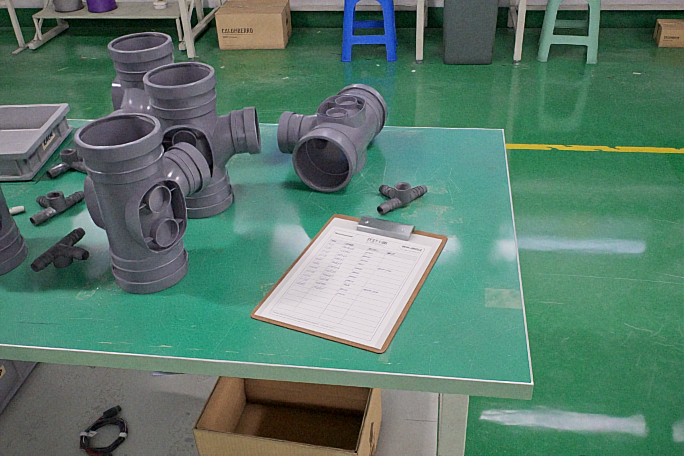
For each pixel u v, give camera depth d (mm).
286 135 1408
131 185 1013
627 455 1737
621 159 3043
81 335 1036
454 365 951
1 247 1160
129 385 1745
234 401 1573
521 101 3623
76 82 4142
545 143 3205
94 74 4246
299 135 1407
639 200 2751
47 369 1806
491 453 1760
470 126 3393
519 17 3914
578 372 1983
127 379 1763
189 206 1292
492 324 1018
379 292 1086
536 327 2150
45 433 1625
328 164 1428
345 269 1141
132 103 1365
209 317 1059
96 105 3825
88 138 1044
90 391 1733
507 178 1381
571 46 4306
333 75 4058
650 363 2000
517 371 936
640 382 1940
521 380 922
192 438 1594
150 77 1222
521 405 1888
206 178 1145
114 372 1786
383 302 1065
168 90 1159
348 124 1352
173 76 1262
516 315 1033
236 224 1280
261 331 1027
